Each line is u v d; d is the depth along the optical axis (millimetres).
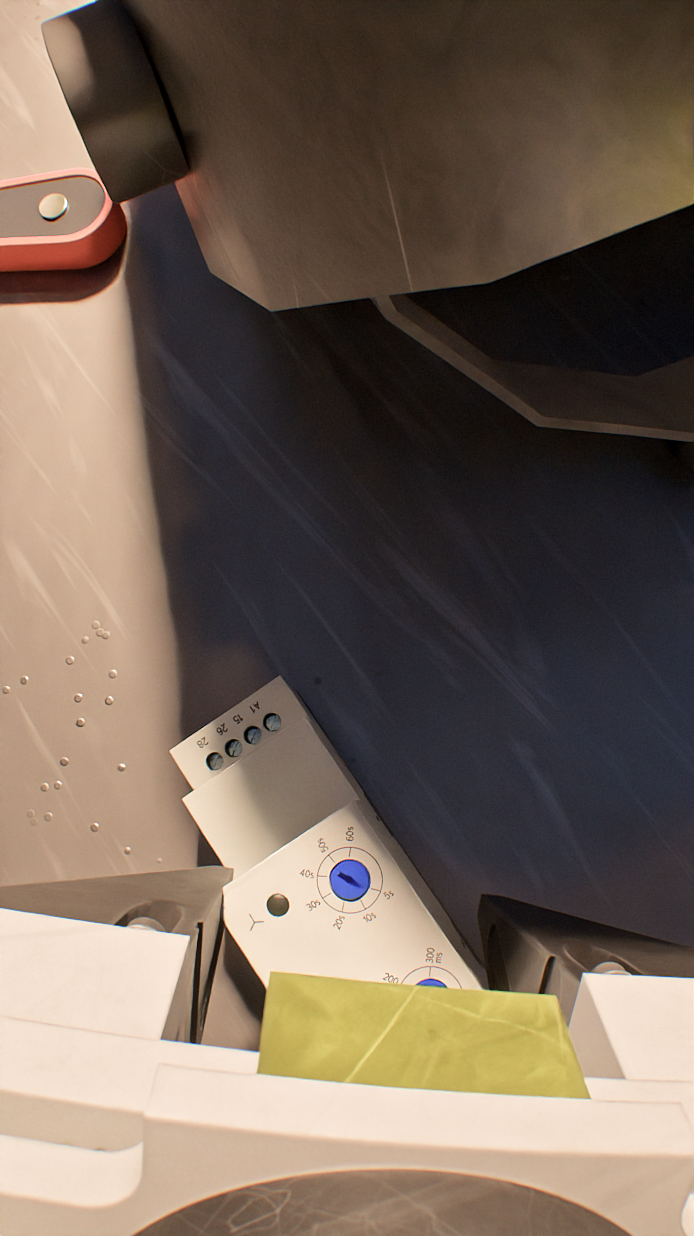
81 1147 75
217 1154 62
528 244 86
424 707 219
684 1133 64
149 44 114
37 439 243
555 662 218
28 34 276
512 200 83
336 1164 62
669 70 70
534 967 125
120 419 242
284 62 89
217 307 246
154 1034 85
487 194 83
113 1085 76
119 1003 89
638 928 204
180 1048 82
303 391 238
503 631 221
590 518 225
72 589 233
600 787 211
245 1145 61
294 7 82
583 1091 68
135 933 102
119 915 115
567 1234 59
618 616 219
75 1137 74
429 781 215
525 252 87
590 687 216
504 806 213
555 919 147
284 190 106
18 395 246
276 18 85
